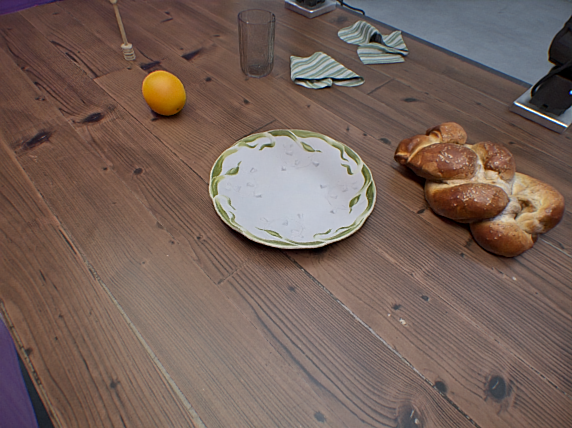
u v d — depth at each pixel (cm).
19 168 49.5
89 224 43.8
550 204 41.9
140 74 66.5
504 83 70.0
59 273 39.4
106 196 46.9
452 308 38.6
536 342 36.5
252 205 45.8
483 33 261.1
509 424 31.6
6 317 35.9
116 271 39.8
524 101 62.9
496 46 248.0
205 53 72.6
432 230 45.4
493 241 41.5
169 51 72.6
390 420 31.5
